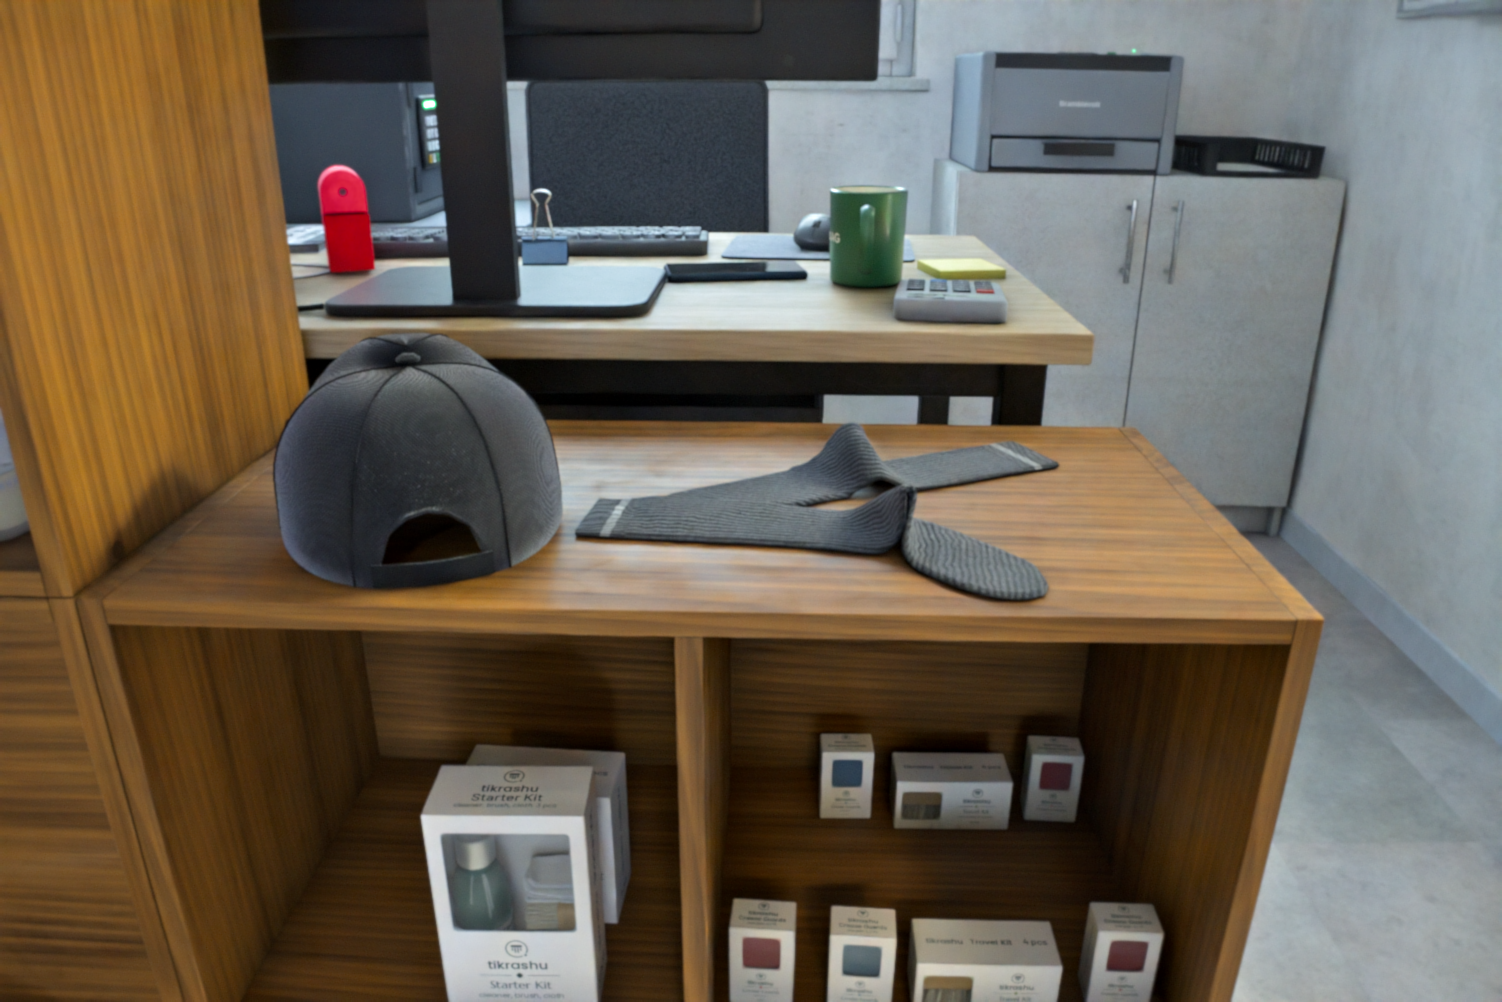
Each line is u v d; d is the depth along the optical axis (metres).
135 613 0.603
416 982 0.782
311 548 0.626
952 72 2.460
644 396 1.125
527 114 1.879
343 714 0.955
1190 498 0.754
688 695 0.614
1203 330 2.282
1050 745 0.948
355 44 1.000
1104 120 2.124
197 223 0.728
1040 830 0.948
